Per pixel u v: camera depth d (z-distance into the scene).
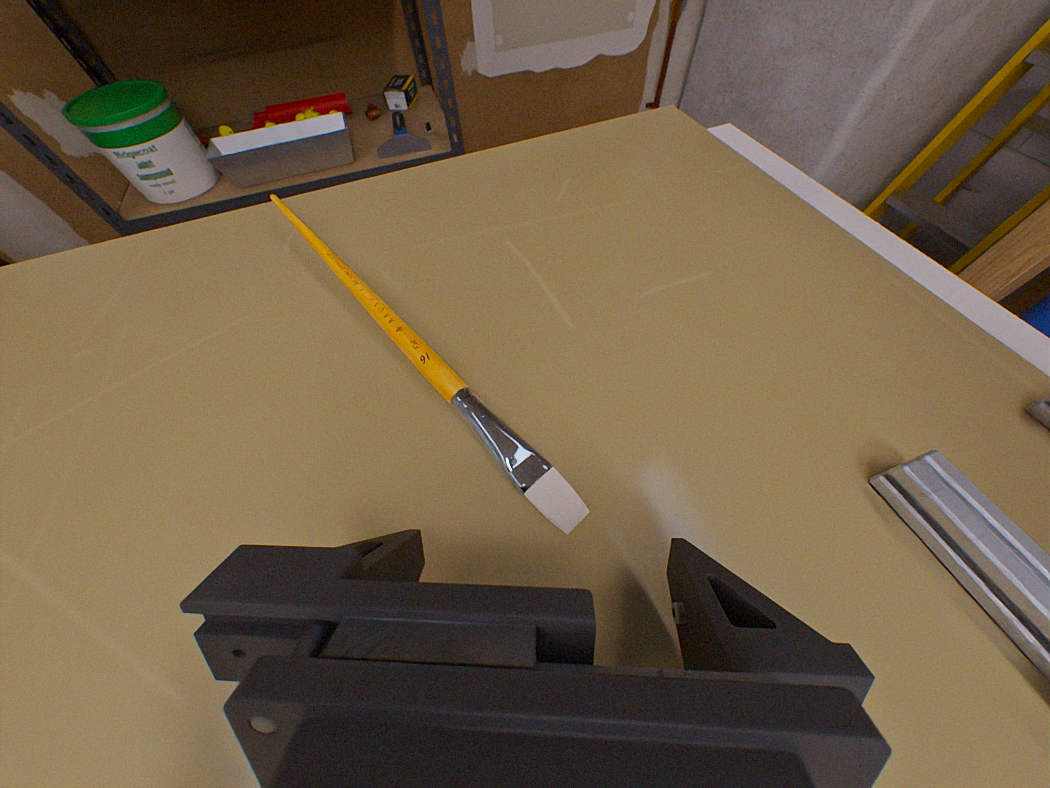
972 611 0.143
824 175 1.099
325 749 0.058
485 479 0.178
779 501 0.167
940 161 1.251
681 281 0.242
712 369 0.205
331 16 1.057
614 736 0.059
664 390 0.200
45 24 0.889
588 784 0.054
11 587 0.163
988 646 0.137
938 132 1.106
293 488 0.180
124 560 0.166
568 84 1.382
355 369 0.216
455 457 0.185
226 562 0.088
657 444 0.184
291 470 0.185
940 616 0.142
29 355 0.233
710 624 0.099
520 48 1.250
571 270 0.251
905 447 0.178
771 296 0.231
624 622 0.146
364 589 0.080
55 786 0.128
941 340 0.209
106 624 0.153
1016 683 0.131
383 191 0.312
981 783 0.119
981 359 0.201
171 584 0.160
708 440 0.184
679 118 0.354
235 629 0.083
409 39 1.147
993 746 0.123
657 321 0.225
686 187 0.295
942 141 1.011
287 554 0.090
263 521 0.173
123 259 0.279
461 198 0.301
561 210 0.287
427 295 0.245
